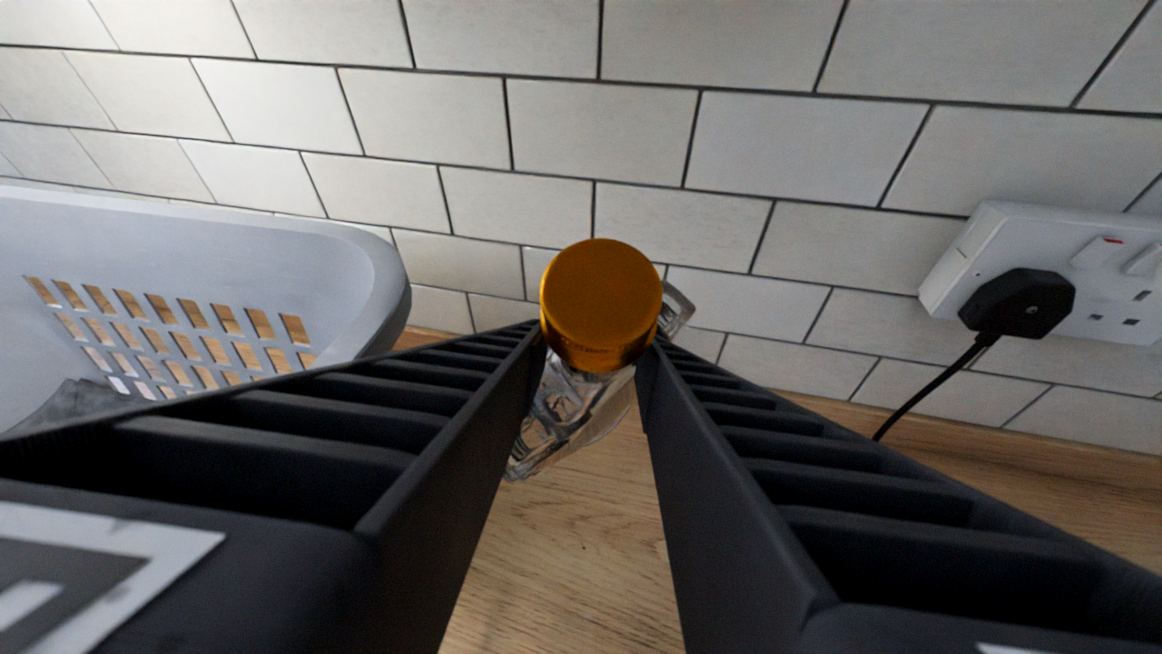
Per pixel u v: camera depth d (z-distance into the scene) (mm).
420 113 336
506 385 66
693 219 343
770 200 319
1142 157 250
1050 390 375
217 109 380
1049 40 226
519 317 469
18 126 449
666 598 343
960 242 300
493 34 286
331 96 343
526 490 413
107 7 337
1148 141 245
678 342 439
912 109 261
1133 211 269
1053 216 265
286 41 322
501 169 358
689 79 277
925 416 430
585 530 384
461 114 329
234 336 354
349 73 327
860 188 298
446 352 72
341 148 375
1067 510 405
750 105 279
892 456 51
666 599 342
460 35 291
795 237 333
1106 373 350
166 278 330
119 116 408
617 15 263
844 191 302
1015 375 372
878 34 241
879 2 232
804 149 290
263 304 325
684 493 57
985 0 222
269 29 318
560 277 91
